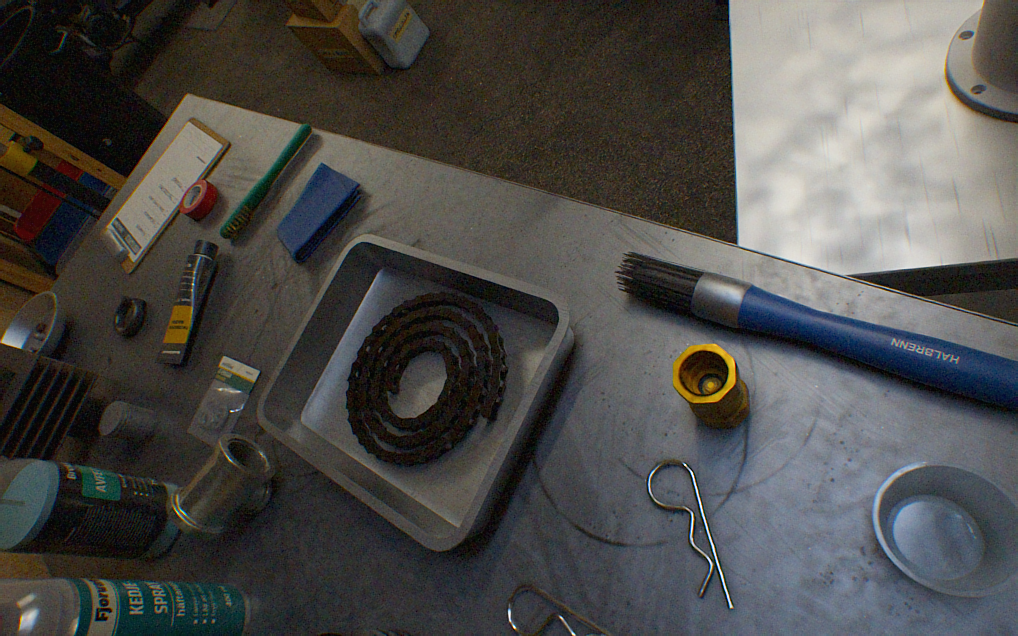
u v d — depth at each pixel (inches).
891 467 13.22
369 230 24.87
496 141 74.79
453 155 77.54
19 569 25.29
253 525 21.42
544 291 17.34
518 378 18.50
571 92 72.08
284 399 21.64
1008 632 11.34
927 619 11.94
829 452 13.90
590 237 19.52
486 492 15.66
